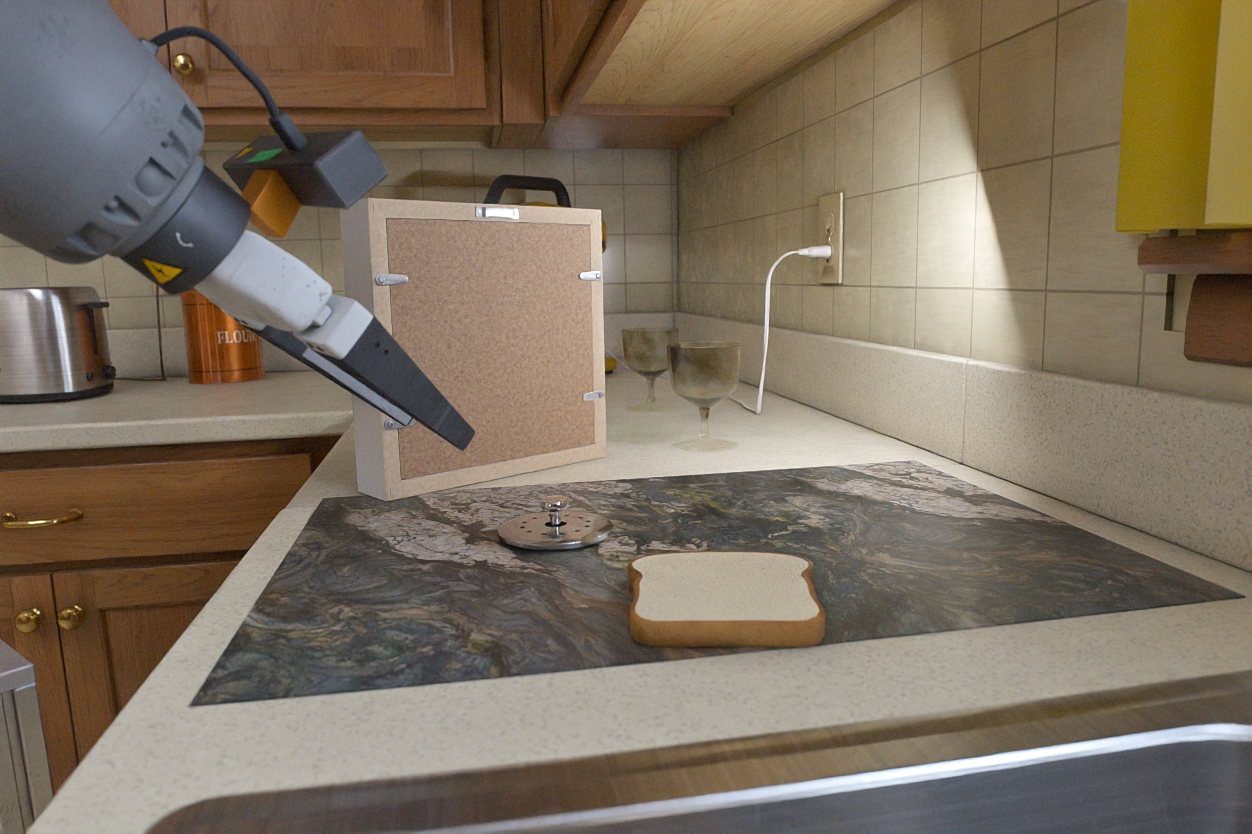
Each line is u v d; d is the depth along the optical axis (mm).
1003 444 759
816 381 1169
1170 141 484
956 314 848
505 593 515
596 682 401
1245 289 522
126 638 1276
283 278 405
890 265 976
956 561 552
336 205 413
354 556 589
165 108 367
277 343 522
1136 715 353
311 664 423
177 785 323
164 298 1775
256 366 1684
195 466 1254
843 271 1100
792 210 1260
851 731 345
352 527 659
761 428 1044
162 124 365
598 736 354
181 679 411
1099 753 333
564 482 793
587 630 458
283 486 1281
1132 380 623
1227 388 542
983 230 796
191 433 1228
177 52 1429
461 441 512
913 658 418
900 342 963
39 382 1408
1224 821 341
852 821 316
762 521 652
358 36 1477
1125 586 501
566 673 411
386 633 459
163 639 1283
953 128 835
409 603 502
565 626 464
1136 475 605
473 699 387
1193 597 481
